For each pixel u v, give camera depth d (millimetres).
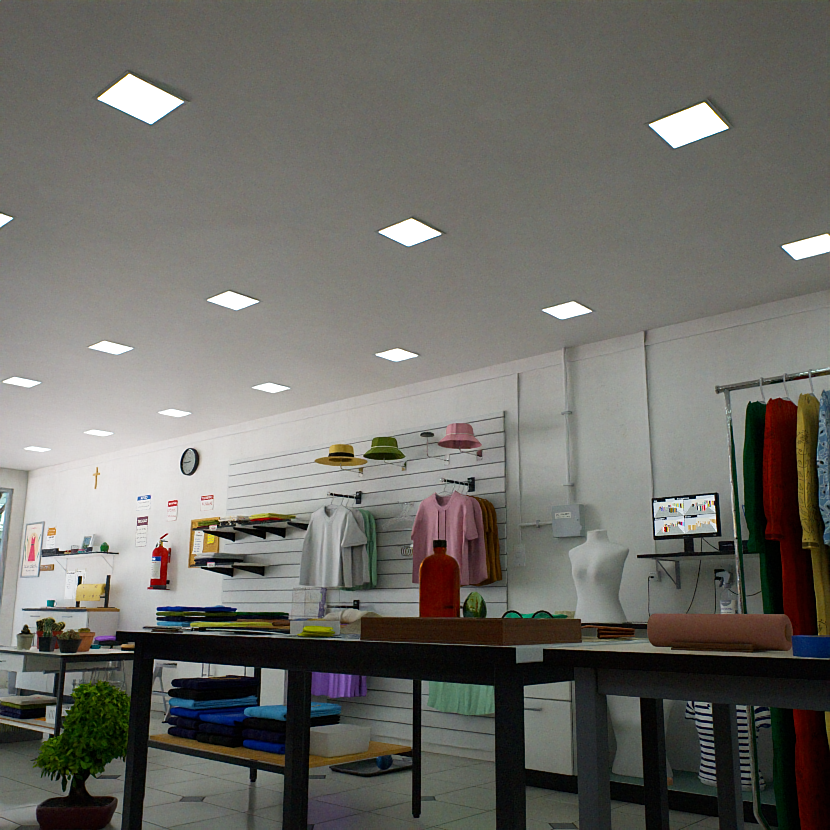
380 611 6021
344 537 5921
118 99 2764
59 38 2472
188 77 2652
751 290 4369
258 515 6616
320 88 2704
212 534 7138
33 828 3531
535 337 5145
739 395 4563
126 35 2458
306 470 6811
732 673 1088
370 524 6115
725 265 4057
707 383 4695
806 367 4352
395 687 5812
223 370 5903
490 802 4093
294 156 3112
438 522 5387
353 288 4384
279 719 3645
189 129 2940
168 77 2652
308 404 6860
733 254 3932
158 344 5334
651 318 4797
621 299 4510
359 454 6433
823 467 2597
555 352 5410
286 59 2562
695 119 2853
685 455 4711
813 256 3946
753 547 2674
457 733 5404
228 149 3067
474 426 5728
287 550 6804
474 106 2795
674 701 4274
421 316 4793
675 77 2633
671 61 2557
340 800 4111
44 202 3475
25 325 4991
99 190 3373
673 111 2813
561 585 5100
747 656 1082
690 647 1231
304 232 3738
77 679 8047
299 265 4096
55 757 3520
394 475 6150
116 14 2371
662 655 1154
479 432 5690
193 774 4728
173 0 2315
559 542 5159
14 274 4228
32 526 9955
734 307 4614
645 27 2409
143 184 3324
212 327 5005
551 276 4208
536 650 1354
